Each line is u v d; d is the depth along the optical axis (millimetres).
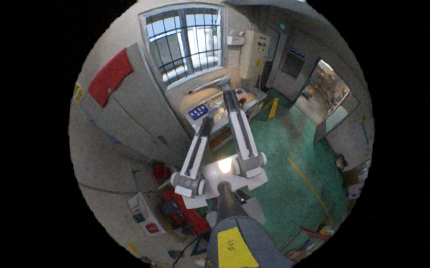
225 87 531
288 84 2260
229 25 512
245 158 398
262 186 1333
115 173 397
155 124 542
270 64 2069
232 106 484
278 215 945
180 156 1129
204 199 434
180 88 870
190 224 635
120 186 368
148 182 922
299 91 2042
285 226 727
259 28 620
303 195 1049
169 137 744
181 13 243
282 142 1772
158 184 1085
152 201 700
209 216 234
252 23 526
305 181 1220
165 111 541
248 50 828
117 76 148
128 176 591
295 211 885
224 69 1063
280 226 767
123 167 585
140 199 390
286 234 564
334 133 1284
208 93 1229
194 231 601
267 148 1717
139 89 304
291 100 2525
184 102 1055
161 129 615
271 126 1995
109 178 269
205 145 505
